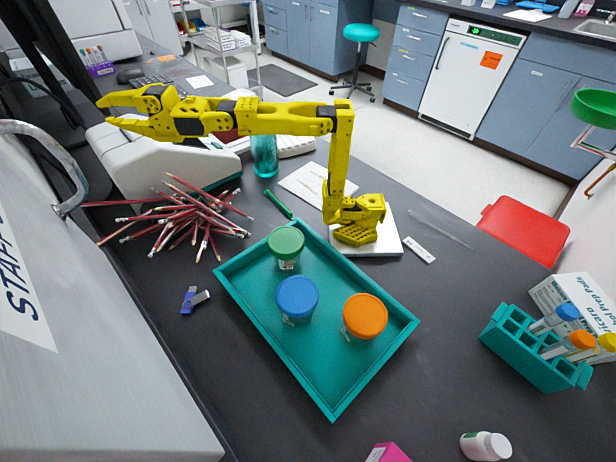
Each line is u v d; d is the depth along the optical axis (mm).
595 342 318
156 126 353
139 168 493
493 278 514
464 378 401
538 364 374
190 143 568
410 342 432
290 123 354
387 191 663
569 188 2140
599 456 348
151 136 376
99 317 198
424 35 2263
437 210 627
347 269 494
